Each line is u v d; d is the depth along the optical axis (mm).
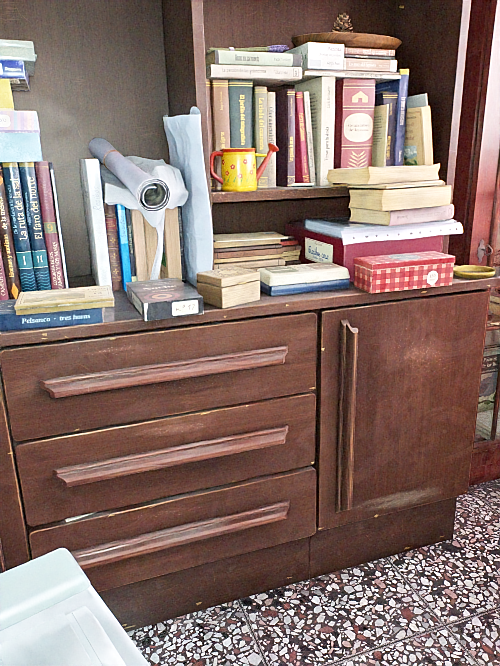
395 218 1174
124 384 1010
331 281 1169
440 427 1335
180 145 1191
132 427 1069
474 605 1291
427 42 1360
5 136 1001
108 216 1167
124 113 1311
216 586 1288
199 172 1123
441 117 1344
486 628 1230
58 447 1031
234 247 1254
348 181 1182
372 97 1311
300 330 1133
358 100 1299
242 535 1219
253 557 1301
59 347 980
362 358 1204
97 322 978
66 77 1251
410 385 1269
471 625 1238
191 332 1055
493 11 1323
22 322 951
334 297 1124
